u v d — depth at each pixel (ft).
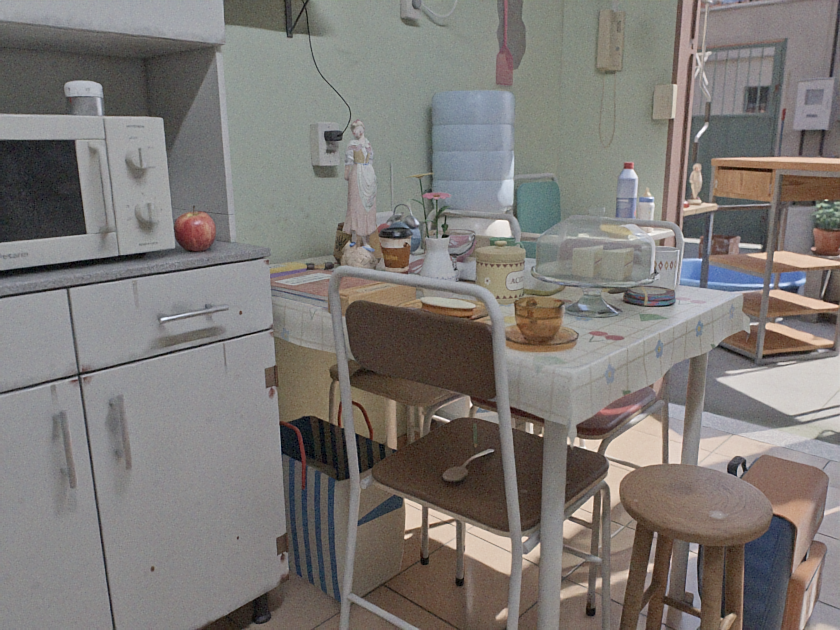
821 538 6.411
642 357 3.879
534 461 4.602
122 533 4.213
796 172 10.229
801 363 11.374
